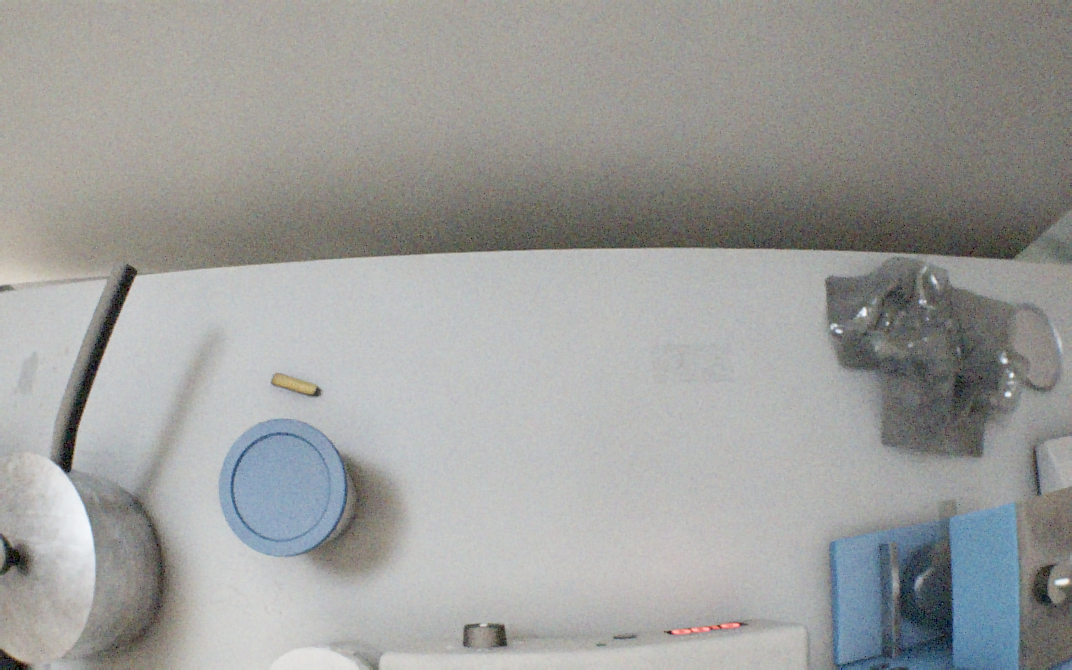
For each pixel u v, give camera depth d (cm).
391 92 45.5
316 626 43.1
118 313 40.6
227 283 52.5
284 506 39.0
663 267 51.8
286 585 44.1
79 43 35.8
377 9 37.3
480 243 68.3
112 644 38.1
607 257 52.2
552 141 51.4
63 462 37.7
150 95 42.9
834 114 44.9
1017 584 23.8
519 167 55.1
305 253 70.1
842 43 37.3
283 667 34.2
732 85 43.4
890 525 44.0
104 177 52.9
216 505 46.1
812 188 55.4
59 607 33.1
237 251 69.1
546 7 37.4
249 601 43.7
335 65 42.3
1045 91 35.6
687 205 60.0
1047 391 46.9
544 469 46.7
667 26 38.3
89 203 57.0
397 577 44.3
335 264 52.7
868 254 52.0
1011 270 51.4
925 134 45.1
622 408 48.1
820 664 40.8
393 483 46.6
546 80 44.3
